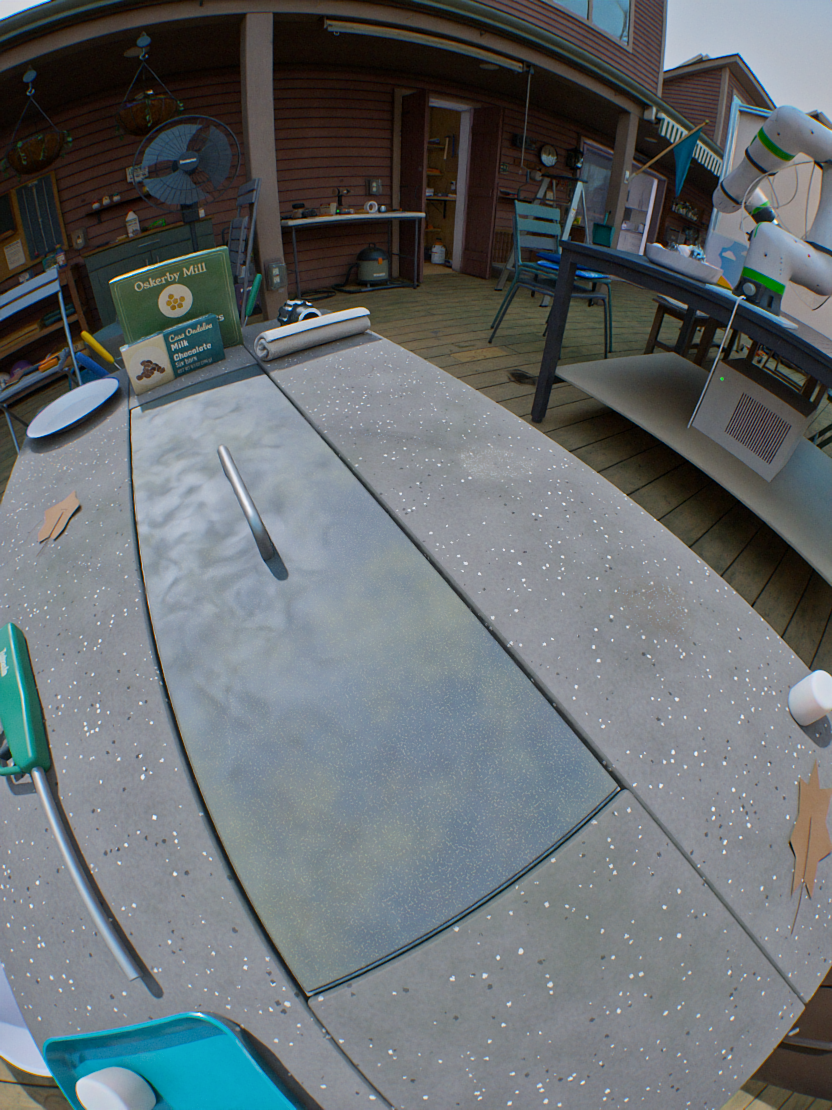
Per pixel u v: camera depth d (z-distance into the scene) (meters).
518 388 1.825
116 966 0.103
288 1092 0.071
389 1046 0.099
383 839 0.171
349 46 1.300
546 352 1.376
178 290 0.462
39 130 0.858
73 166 1.288
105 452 0.381
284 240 2.786
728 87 2.181
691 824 0.166
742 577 1.097
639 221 5.296
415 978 0.124
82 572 0.268
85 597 0.252
